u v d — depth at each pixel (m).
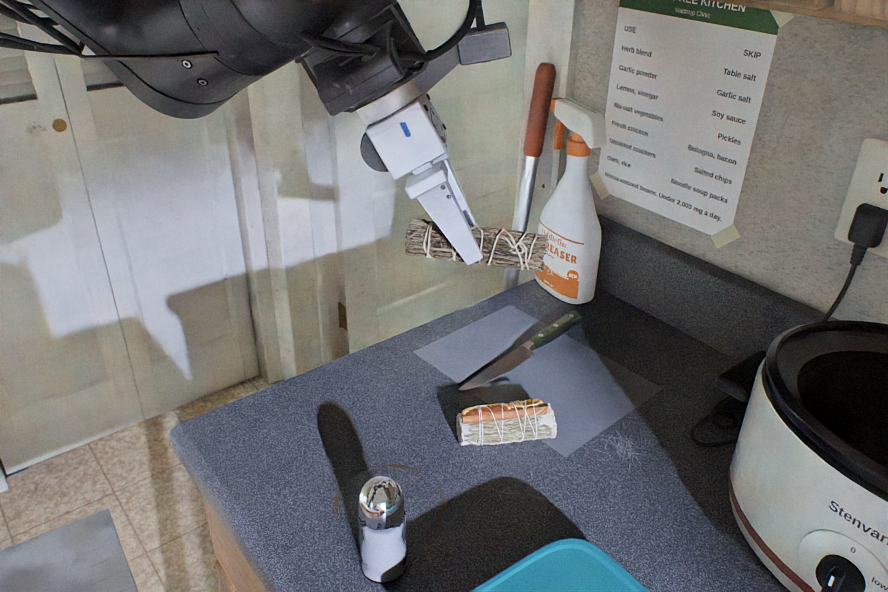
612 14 0.938
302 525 0.688
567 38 0.985
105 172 1.815
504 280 1.154
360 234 2.124
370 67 0.526
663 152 0.940
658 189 0.964
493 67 2.187
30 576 0.603
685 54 0.872
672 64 0.890
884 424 0.704
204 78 0.523
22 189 1.723
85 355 1.989
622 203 1.021
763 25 0.788
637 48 0.923
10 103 1.628
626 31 0.928
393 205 2.159
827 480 0.550
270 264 2.110
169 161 1.913
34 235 1.782
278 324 2.210
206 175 1.991
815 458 0.558
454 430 0.805
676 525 0.693
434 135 0.601
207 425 0.808
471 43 0.579
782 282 0.864
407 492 0.726
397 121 0.597
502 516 0.700
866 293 0.789
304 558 0.656
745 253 0.891
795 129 0.796
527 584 0.564
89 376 2.022
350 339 2.269
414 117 0.595
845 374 0.689
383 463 0.760
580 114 0.929
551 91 1.020
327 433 0.799
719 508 0.711
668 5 0.870
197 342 2.191
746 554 0.664
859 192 0.757
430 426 0.811
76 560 0.617
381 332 2.343
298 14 0.482
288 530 0.683
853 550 0.546
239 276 2.175
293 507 0.707
